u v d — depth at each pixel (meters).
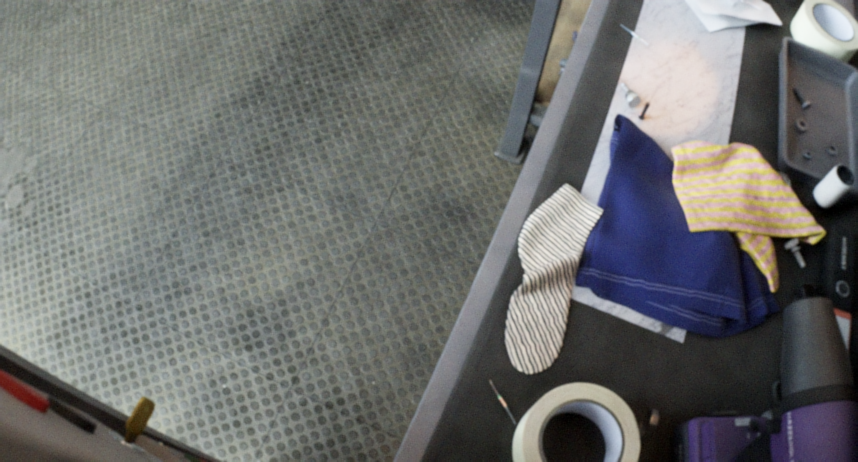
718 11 0.865
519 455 0.579
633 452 0.568
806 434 0.397
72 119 1.892
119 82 1.963
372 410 1.554
